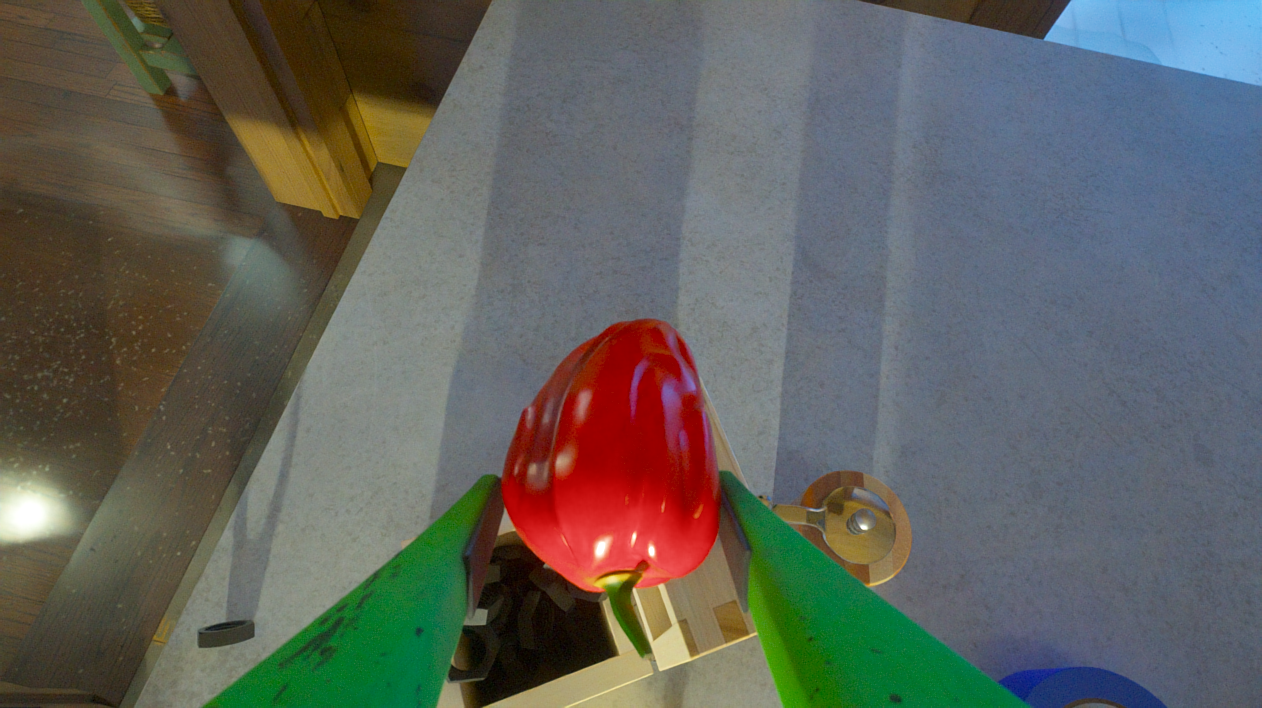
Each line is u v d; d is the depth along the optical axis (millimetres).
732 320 551
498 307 541
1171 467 519
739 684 430
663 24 707
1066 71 718
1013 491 501
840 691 79
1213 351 570
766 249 585
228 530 451
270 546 448
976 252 600
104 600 1091
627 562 127
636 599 344
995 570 474
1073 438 524
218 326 1322
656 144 631
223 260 1390
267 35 1059
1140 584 477
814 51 704
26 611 1077
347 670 82
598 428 125
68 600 1087
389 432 489
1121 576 478
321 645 87
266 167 1364
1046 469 511
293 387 1277
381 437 487
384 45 1234
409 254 558
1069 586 473
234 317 1333
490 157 611
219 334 1314
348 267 1403
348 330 523
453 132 621
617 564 126
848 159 639
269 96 1162
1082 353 560
